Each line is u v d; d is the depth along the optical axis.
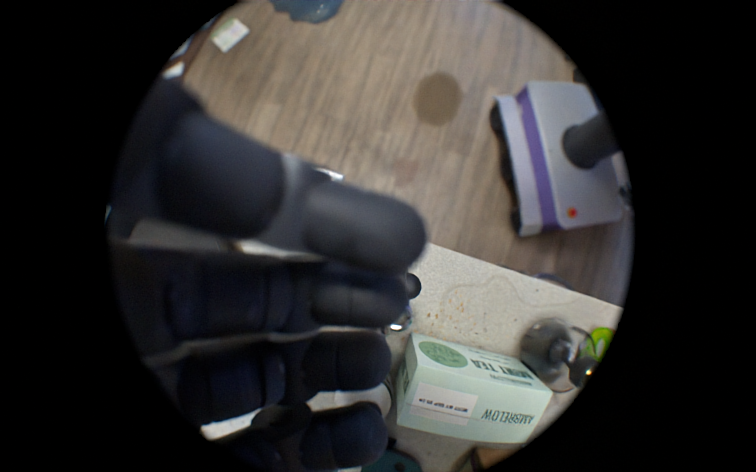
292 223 0.051
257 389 0.069
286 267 0.073
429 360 0.209
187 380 0.057
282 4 1.318
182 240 0.284
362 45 1.253
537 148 0.922
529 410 0.184
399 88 1.223
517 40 1.181
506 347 0.264
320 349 0.085
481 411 0.189
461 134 1.185
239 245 0.293
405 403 0.195
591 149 0.744
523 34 1.179
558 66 1.154
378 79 1.235
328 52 1.268
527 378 0.209
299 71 1.276
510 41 1.184
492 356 0.253
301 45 1.285
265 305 0.064
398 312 0.077
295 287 0.073
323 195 0.052
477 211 1.162
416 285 0.173
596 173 0.852
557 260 1.116
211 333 0.056
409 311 0.265
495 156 1.166
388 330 0.263
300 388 0.081
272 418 0.080
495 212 1.154
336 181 0.057
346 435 0.075
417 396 0.194
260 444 0.067
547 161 0.878
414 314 0.275
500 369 0.220
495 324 0.266
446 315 0.271
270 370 0.074
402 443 0.268
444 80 1.204
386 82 1.231
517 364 0.242
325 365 0.082
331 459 0.071
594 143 0.715
